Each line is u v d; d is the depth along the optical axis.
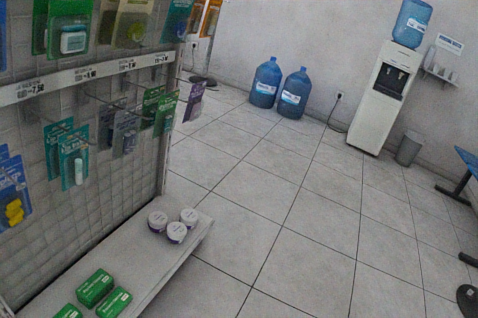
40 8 0.305
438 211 1.817
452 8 1.817
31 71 0.422
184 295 0.917
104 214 0.831
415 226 1.583
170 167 1.535
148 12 0.457
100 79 0.604
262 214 1.383
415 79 2.226
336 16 2.312
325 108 2.726
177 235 0.887
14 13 0.346
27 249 0.565
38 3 0.298
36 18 0.309
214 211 1.323
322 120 2.783
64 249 0.700
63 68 0.494
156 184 1.084
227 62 2.967
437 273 1.247
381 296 1.071
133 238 0.891
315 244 1.280
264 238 1.246
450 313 1.021
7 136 0.430
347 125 2.689
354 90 2.528
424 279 1.196
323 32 2.427
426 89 2.213
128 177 0.883
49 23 0.294
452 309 1.043
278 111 2.709
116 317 0.646
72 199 0.670
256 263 1.114
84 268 0.743
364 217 1.550
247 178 1.619
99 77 0.578
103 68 0.577
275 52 2.706
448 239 1.536
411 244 1.420
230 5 2.680
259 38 2.711
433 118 2.280
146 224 0.959
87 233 0.780
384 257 1.289
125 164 0.840
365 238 1.389
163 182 1.071
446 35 1.939
